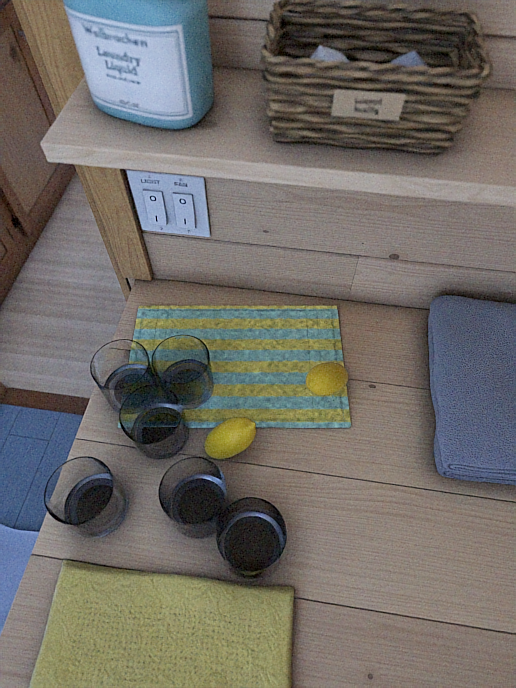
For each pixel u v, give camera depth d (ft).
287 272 2.699
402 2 1.534
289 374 2.525
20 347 6.152
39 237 7.245
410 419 2.399
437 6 1.530
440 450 2.208
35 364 6.012
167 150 1.502
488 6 1.510
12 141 6.251
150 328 2.687
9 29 5.926
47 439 5.450
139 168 1.548
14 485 5.160
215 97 1.669
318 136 1.466
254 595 1.932
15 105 6.221
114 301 6.569
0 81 5.880
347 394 2.476
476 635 1.890
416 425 2.381
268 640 1.847
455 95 1.299
